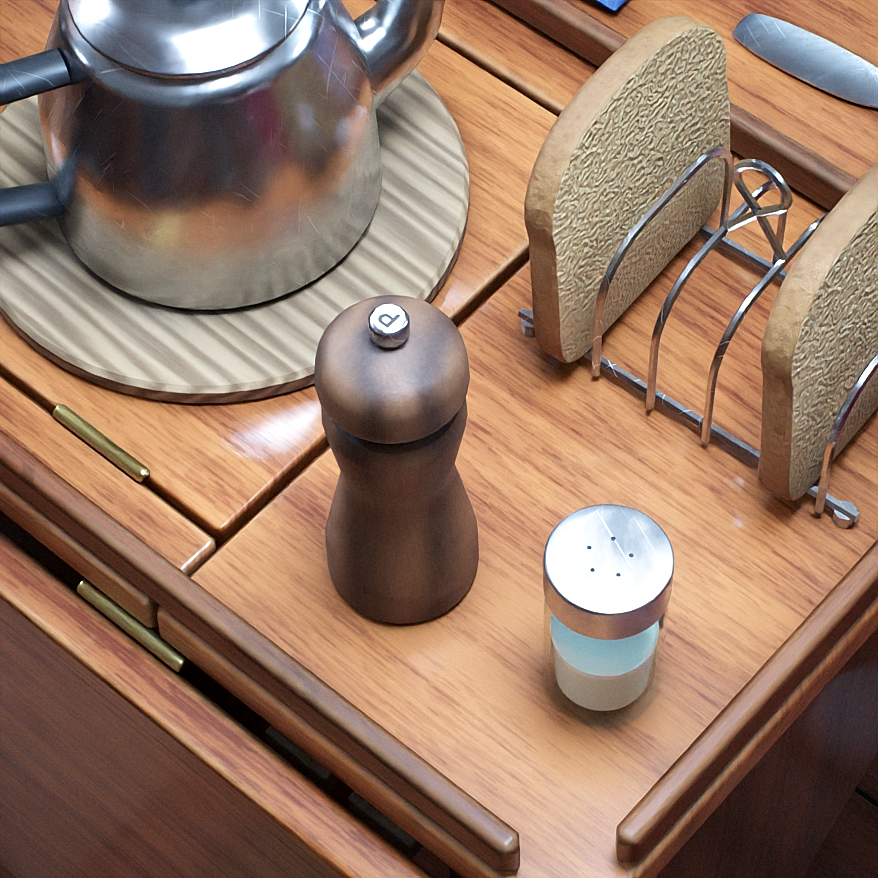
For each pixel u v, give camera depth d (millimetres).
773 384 850
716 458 925
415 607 878
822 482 891
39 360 955
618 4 1041
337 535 869
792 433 863
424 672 878
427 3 942
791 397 849
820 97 1020
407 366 790
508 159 1005
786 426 860
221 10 881
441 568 868
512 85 1031
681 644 883
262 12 883
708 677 875
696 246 979
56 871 1149
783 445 869
